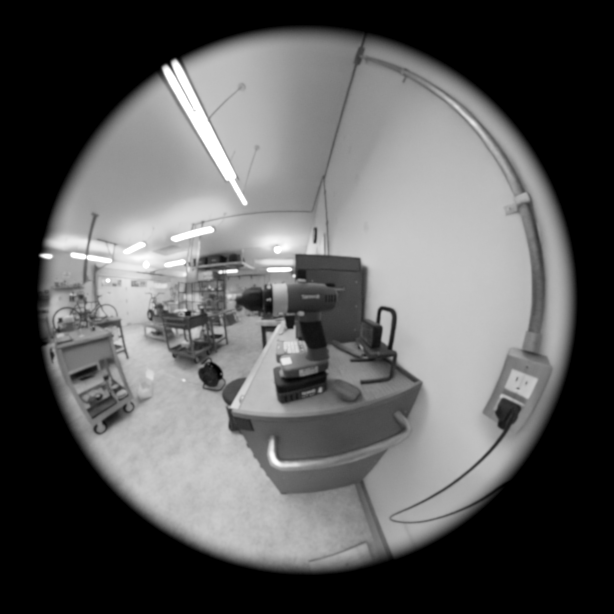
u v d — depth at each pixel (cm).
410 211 22.6
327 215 111.9
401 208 25.4
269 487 24.4
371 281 47.5
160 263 309.6
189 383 96.7
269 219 207.4
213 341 188.7
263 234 268.9
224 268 417.4
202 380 98.9
